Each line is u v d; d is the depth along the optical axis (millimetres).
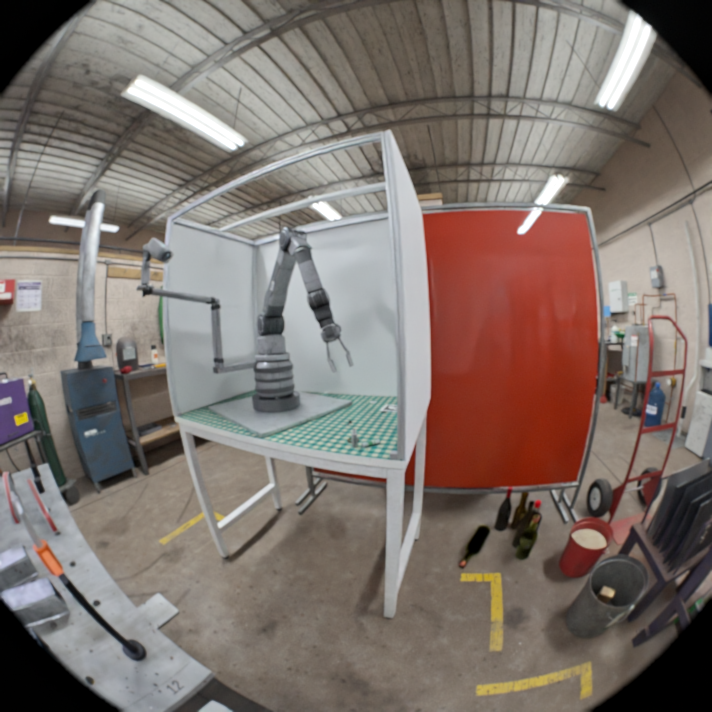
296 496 1698
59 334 1308
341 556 1121
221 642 488
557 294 1097
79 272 1296
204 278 1123
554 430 1143
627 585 327
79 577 116
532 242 1115
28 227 1722
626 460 1337
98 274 1665
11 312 803
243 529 1288
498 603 664
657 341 1889
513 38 869
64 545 151
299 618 703
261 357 1013
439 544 1149
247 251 1398
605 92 651
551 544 906
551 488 1141
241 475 1942
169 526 1163
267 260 1422
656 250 1684
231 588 817
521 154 2763
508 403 1228
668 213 1247
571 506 1091
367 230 1212
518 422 1213
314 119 2387
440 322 1316
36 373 1064
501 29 812
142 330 2206
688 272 1159
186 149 2418
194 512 1367
